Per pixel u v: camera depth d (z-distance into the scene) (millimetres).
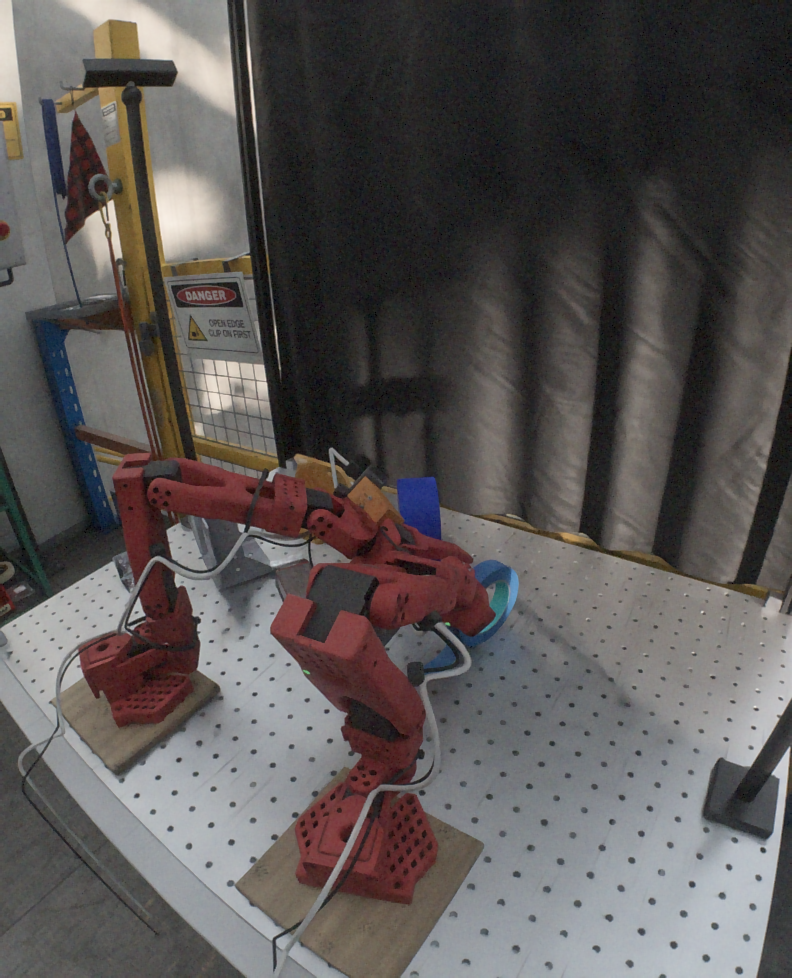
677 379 589
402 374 822
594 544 949
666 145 479
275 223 814
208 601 668
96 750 449
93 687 461
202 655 582
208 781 437
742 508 584
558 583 665
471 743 466
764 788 370
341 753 464
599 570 682
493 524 798
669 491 652
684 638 557
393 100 622
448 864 355
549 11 465
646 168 494
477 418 756
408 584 289
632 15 421
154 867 363
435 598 339
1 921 812
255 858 375
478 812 403
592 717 479
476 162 599
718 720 454
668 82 446
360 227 737
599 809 393
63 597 679
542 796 411
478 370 724
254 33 670
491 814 401
